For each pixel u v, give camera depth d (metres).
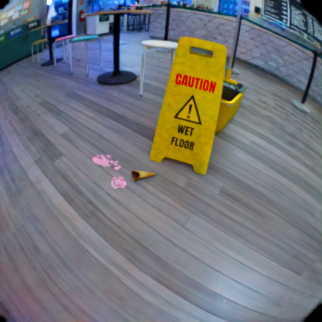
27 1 2.118
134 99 1.467
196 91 0.770
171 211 0.796
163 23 3.606
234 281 0.571
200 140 0.870
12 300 0.381
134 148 1.058
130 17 5.555
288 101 1.941
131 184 0.883
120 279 0.575
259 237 0.706
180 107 0.825
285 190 0.900
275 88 2.223
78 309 0.460
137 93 1.549
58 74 1.966
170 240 0.702
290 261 0.597
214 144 1.131
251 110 1.531
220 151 1.089
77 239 0.668
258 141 1.201
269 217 0.778
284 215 0.782
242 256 0.647
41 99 1.478
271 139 1.239
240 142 1.170
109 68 2.046
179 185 0.897
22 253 0.568
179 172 0.954
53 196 0.795
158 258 0.646
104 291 0.533
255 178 0.954
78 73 1.941
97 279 0.563
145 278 0.586
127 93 1.542
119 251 0.655
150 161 0.995
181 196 0.853
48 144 1.044
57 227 0.690
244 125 1.327
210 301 0.519
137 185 0.882
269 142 1.209
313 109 2.020
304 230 0.706
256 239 0.700
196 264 0.631
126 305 0.503
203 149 0.886
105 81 1.680
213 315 0.474
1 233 0.601
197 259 0.646
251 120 1.398
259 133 1.275
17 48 2.833
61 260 0.592
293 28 3.098
